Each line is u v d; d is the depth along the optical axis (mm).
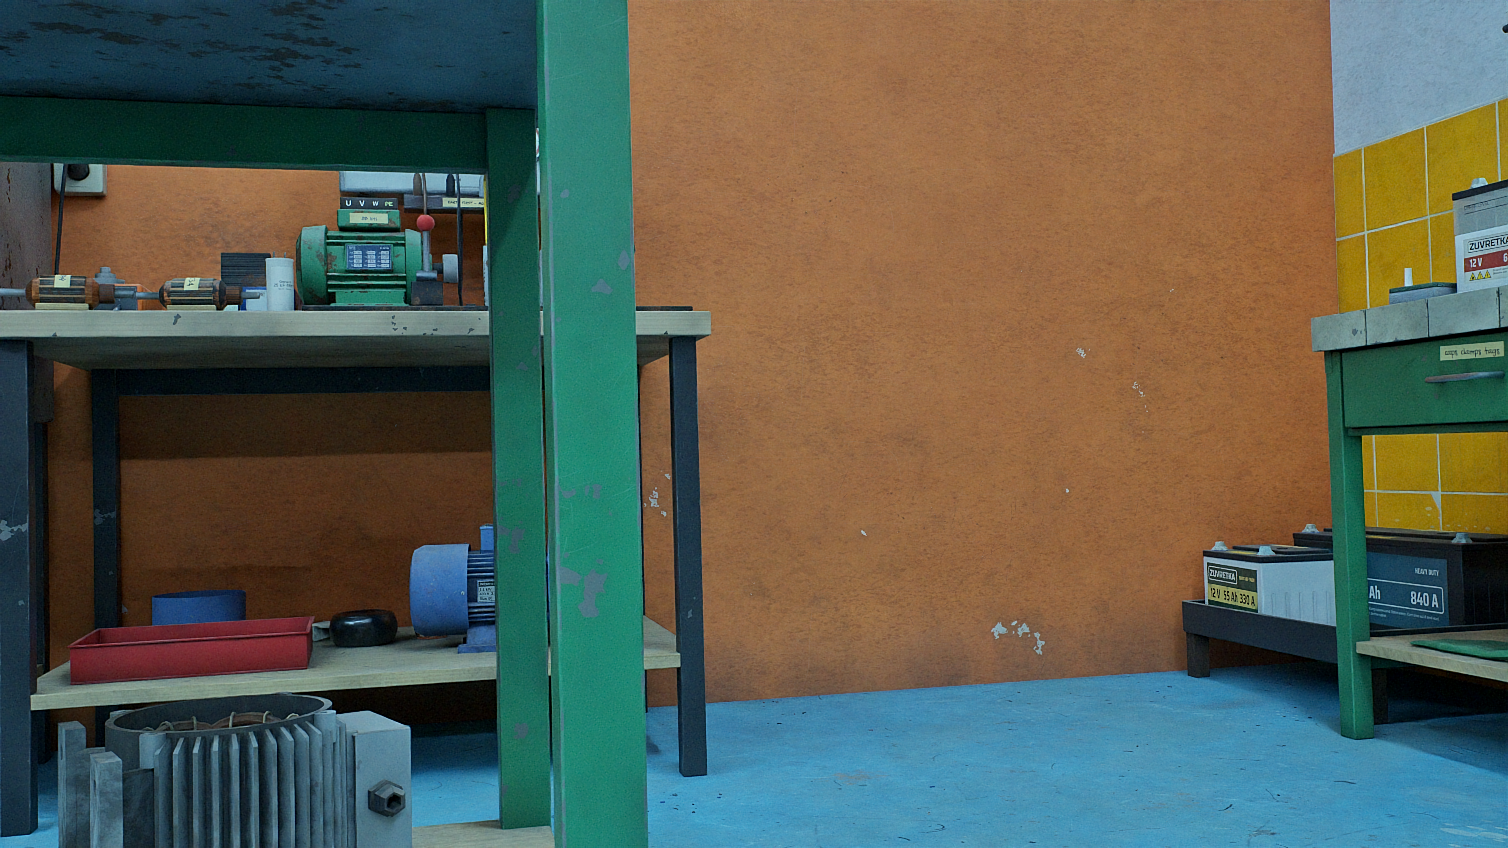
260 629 2433
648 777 2280
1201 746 2408
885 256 3098
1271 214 3339
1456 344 2165
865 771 2280
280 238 2788
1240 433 3299
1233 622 2959
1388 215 3195
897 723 2684
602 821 641
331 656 2375
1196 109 3300
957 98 3153
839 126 3082
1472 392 2135
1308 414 3345
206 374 2698
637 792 645
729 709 2884
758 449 3012
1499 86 2879
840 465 3056
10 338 2038
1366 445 3283
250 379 2717
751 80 3036
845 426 3061
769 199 3037
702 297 2993
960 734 2562
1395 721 2587
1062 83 3217
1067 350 3198
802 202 3055
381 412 2823
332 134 1133
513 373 1142
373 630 2482
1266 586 2921
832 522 3047
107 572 2635
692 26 3008
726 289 3007
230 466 2750
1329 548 3051
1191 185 3290
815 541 3036
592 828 640
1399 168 3158
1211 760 2298
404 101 1121
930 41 3141
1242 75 3332
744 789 2178
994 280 3159
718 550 2982
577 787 639
